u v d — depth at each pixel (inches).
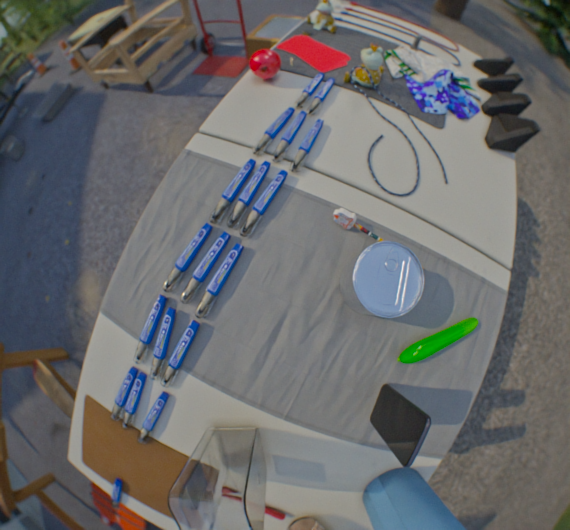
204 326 14.47
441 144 17.56
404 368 13.83
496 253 15.48
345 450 12.64
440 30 67.84
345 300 14.40
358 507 11.31
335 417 13.20
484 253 15.74
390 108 18.30
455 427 12.56
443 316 14.51
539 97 61.97
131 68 43.83
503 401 37.45
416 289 11.57
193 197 16.34
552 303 42.17
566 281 43.35
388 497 9.47
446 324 14.38
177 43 50.81
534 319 41.53
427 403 13.20
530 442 33.25
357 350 14.16
